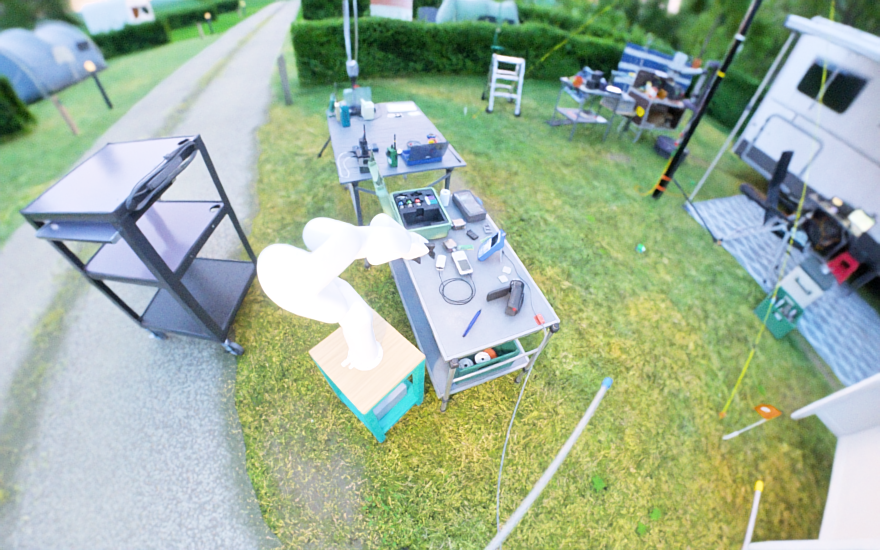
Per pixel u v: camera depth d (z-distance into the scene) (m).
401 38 4.226
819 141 2.746
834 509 0.966
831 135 2.588
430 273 1.300
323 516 1.135
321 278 0.588
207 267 1.686
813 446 1.411
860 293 2.690
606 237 2.557
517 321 1.190
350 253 0.647
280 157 2.913
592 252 2.383
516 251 2.311
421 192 1.520
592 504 1.258
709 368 1.787
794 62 2.693
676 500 1.255
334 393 1.510
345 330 0.850
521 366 1.504
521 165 3.168
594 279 2.214
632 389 1.670
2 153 2.994
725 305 2.203
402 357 1.096
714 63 2.825
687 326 1.987
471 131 3.620
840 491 1.012
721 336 1.983
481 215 1.526
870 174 2.287
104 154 0.987
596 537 1.158
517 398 1.597
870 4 3.997
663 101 3.742
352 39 4.042
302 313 0.669
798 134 2.974
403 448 1.381
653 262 2.424
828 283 1.954
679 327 1.998
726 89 6.044
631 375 1.727
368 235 0.788
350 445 1.358
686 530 1.155
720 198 3.537
